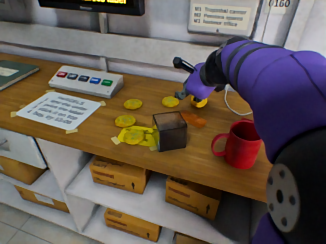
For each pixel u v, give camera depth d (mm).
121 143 642
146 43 870
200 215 891
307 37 708
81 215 1171
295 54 198
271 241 154
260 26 733
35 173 1134
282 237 155
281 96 176
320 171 119
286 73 186
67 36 974
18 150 847
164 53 870
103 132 680
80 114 752
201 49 813
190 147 631
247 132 587
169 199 919
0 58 1130
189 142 647
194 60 846
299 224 123
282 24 710
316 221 115
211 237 828
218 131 688
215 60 429
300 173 127
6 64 1022
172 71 938
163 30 848
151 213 902
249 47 301
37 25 995
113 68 1030
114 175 936
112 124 711
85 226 1237
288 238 137
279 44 746
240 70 275
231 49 356
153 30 861
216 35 790
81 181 1023
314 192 117
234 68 297
